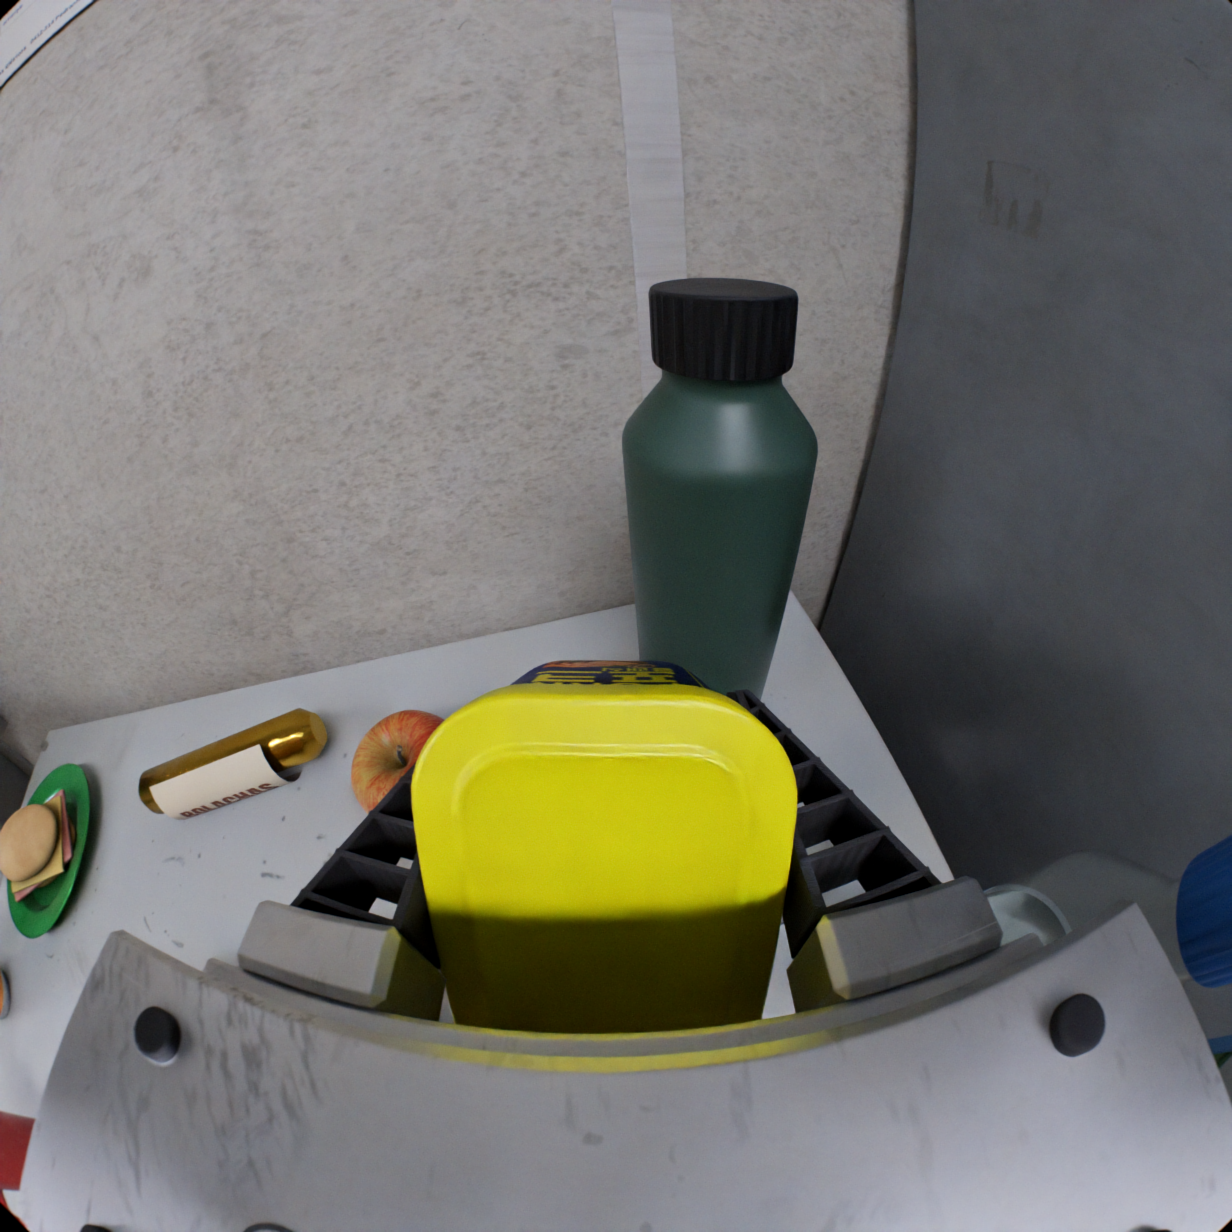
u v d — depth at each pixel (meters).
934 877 0.051
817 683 0.315
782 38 0.124
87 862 0.207
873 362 0.295
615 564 0.385
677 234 0.214
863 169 0.189
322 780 0.284
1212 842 0.087
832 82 0.145
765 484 0.141
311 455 0.256
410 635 0.388
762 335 0.119
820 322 0.268
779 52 0.132
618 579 0.398
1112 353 0.121
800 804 0.257
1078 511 0.170
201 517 0.255
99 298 0.126
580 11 0.108
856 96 0.151
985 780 0.268
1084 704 0.181
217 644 0.337
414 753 0.233
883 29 0.110
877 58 0.128
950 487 0.265
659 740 0.057
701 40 0.127
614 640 0.358
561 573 0.379
